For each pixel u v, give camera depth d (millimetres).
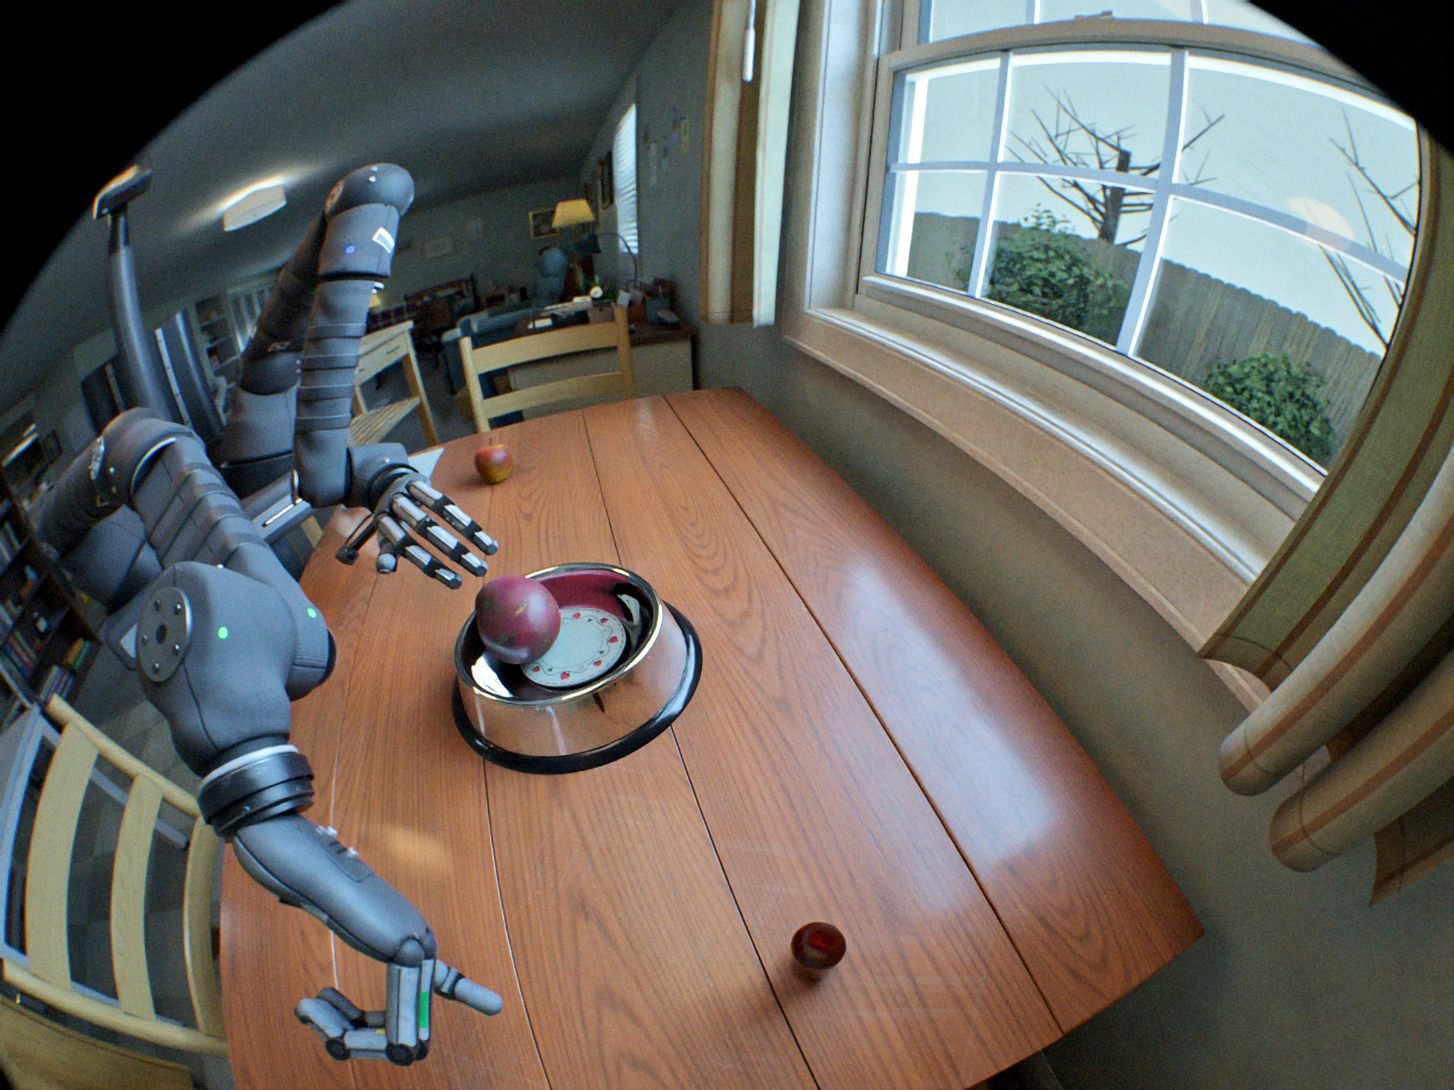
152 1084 299
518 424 873
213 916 827
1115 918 342
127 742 1106
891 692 474
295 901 157
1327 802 165
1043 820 397
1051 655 563
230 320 2432
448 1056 257
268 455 458
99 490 157
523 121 1443
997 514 570
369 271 274
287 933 286
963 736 447
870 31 271
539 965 310
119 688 1275
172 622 130
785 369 950
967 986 315
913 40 273
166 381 312
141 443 153
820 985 316
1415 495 136
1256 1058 328
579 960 316
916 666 495
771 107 408
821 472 730
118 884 251
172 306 1377
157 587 130
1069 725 565
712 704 458
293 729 413
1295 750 182
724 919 343
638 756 422
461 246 4220
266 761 161
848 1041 292
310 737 409
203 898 397
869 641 513
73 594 1867
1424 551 99
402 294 4384
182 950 727
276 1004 245
